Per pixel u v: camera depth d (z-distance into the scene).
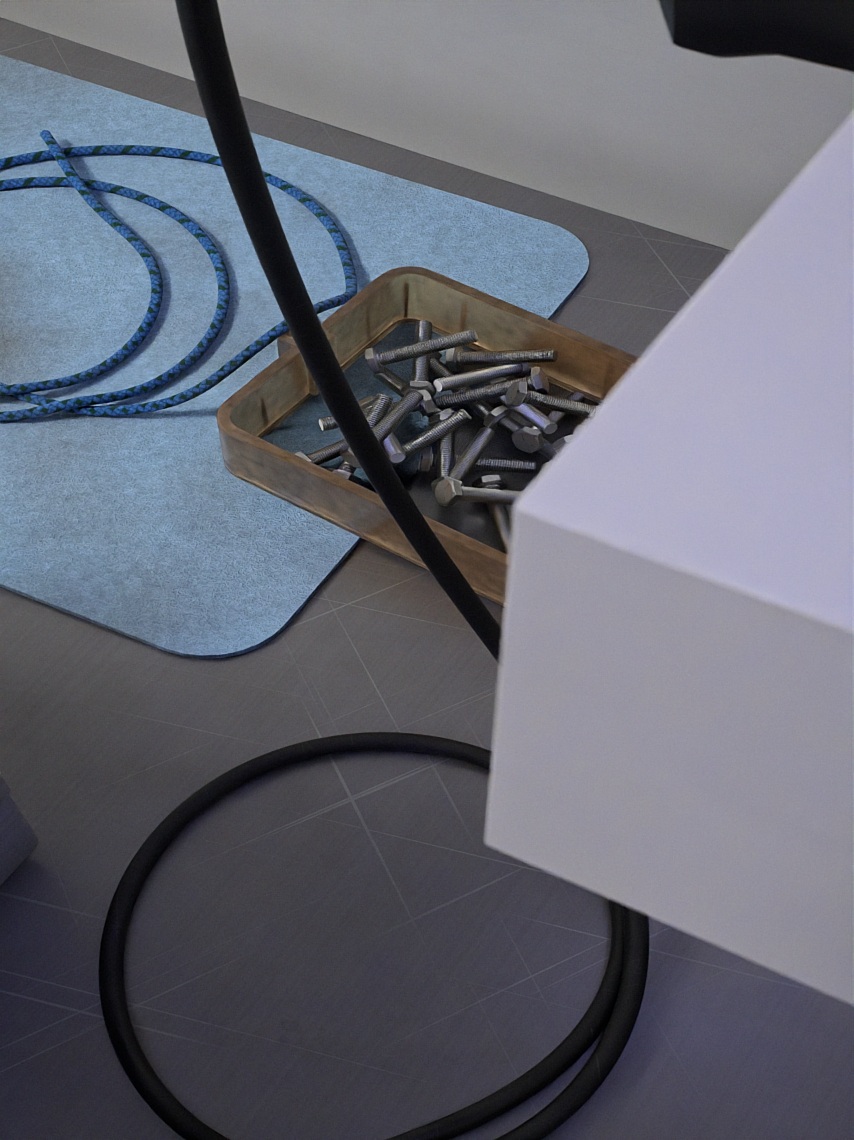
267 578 0.617
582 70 0.716
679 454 0.112
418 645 0.602
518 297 0.702
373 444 0.436
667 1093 0.505
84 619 0.610
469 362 0.665
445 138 0.791
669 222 0.769
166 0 0.802
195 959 0.532
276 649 0.602
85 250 0.721
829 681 0.110
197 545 0.626
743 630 0.110
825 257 0.123
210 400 0.670
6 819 0.513
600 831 0.152
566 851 0.161
